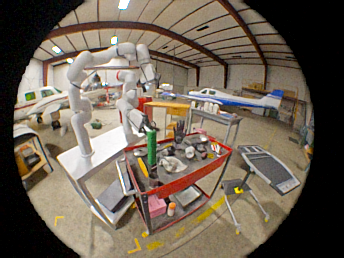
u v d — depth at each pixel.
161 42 10.134
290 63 4.932
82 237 0.575
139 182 0.516
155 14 5.109
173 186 0.534
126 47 0.442
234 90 12.401
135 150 0.765
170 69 18.851
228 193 1.153
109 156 0.682
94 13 3.545
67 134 2.846
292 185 0.446
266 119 6.832
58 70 9.715
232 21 4.218
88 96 2.075
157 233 0.800
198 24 5.822
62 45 5.626
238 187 1.167
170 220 0.850
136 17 5.262
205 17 4.740
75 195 1.046
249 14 2.872
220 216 0.938
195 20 5.362
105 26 5.040
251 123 5.051
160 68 17.848
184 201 1.071
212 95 7.313
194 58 14.030
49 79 8.641
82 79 0.491
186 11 4.521
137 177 0.549
